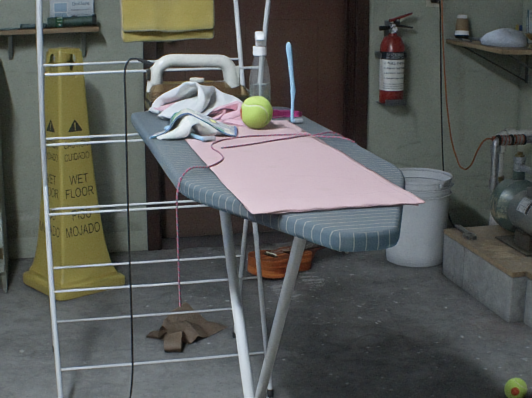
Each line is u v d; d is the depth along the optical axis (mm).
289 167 1607
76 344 3136
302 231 1291
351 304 3551
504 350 3115
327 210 1345
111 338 3196
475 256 3589
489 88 4453
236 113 2045
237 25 2908
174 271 3914
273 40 4241
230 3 4154
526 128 4463
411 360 3042
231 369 2966
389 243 1254
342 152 1735
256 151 1743
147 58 3989
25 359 3000
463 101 4433
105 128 4027
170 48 4132
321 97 4366
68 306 3489
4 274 3598
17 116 3914
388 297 3627
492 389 2821
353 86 4276
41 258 3668
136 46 3980
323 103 4375
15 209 4003
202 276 3856
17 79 3878
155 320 3369
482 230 3838
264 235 4410
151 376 2903
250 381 1887
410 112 4376
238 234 4422
